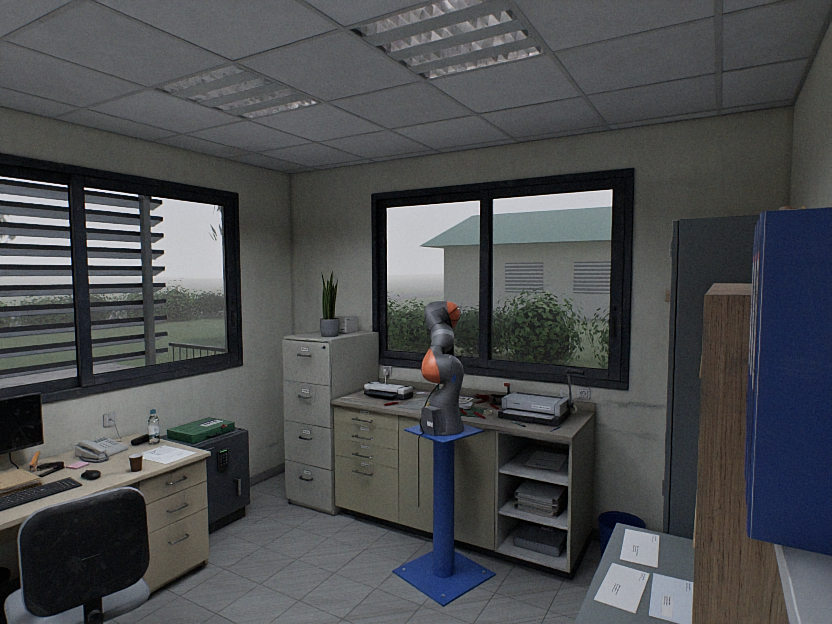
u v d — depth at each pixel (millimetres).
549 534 3242
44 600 1850
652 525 3295
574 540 3038
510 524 3377
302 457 3925
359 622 2664
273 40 2009
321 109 2847
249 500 3808
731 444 768
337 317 4201
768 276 488
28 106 2784
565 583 2996
